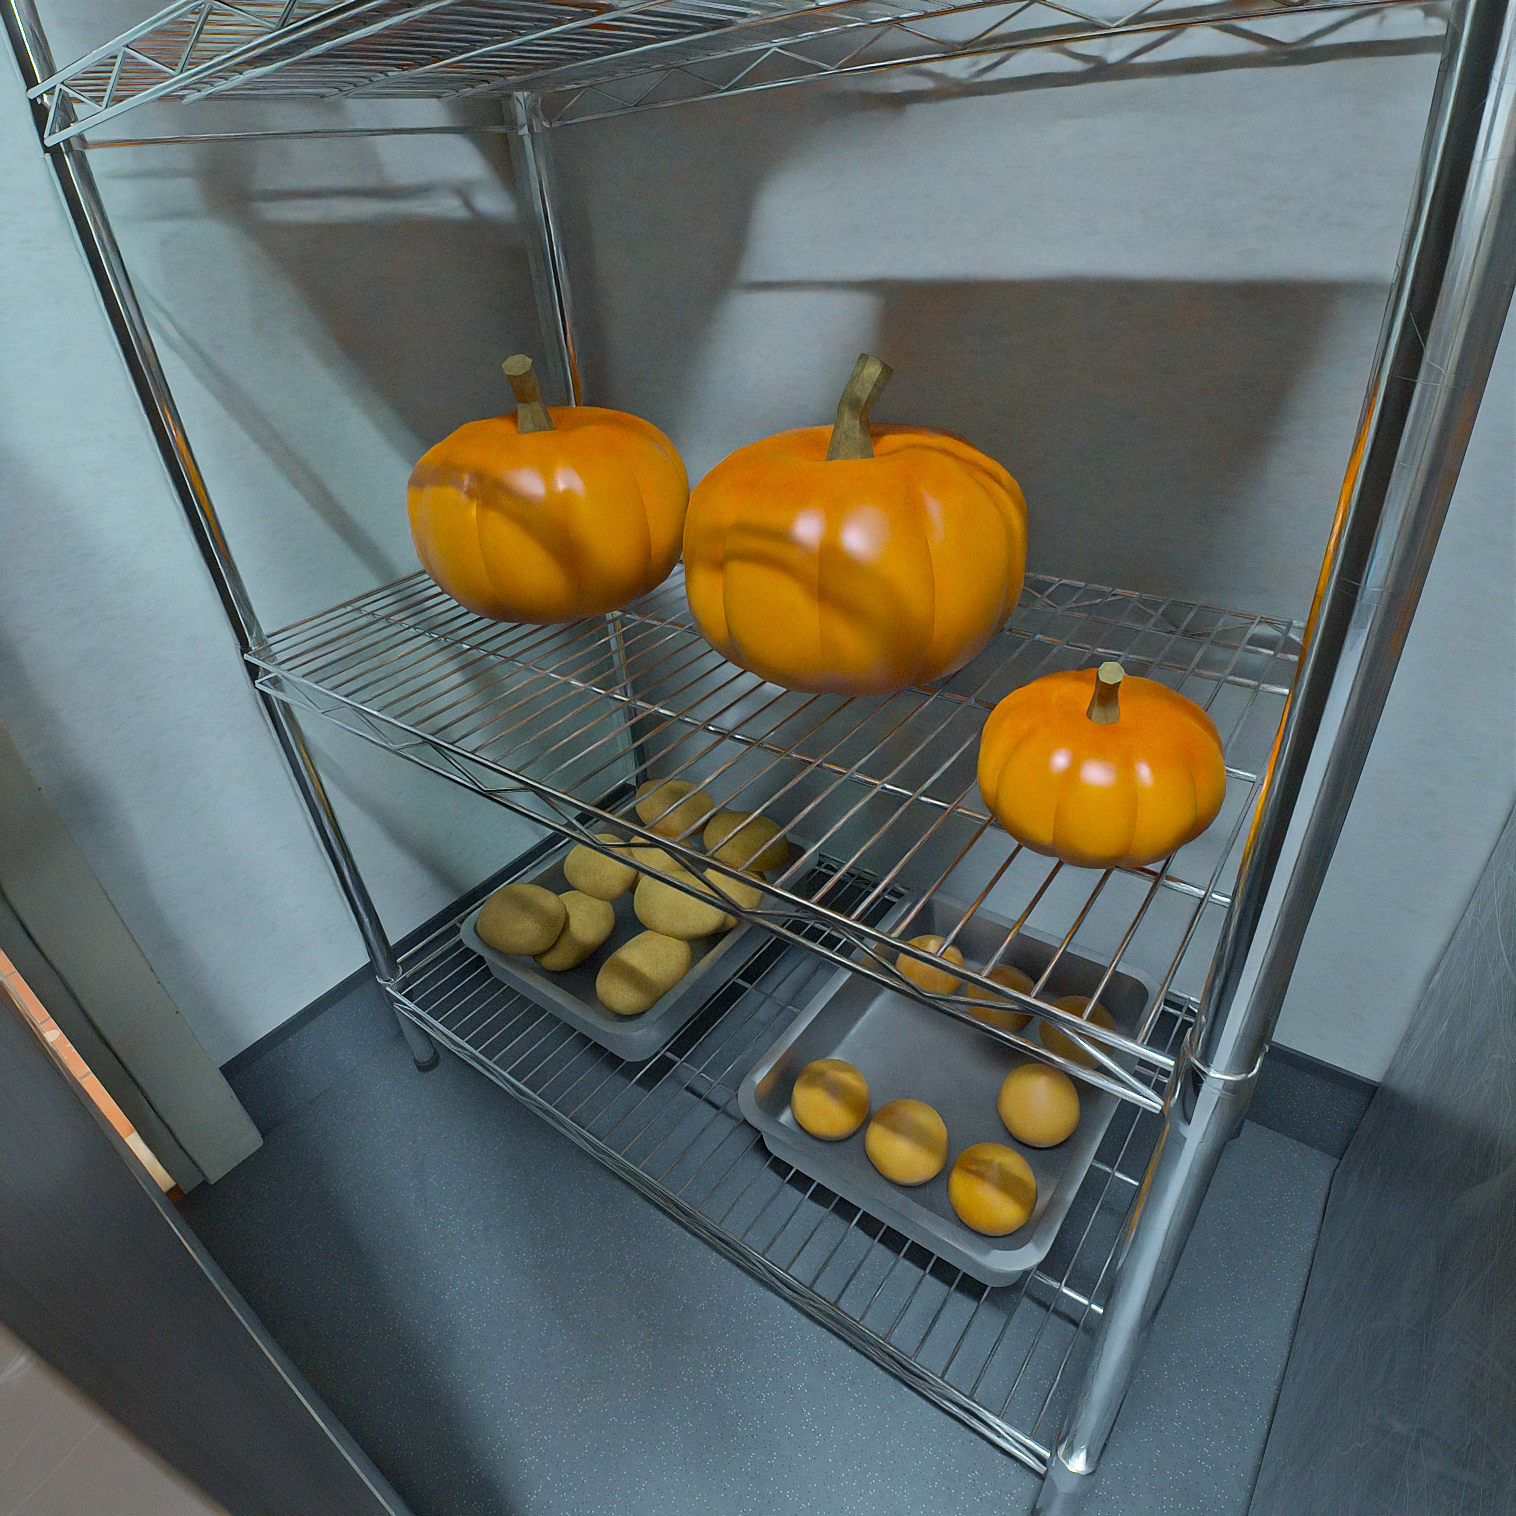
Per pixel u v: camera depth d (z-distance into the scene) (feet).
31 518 2.130
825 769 1.716
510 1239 2.774
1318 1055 2.655
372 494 2.854
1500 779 2.002
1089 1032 1.133
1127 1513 2.047
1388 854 2.246
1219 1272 2.513
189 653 2.531
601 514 2.092
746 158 2.406
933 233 2.207
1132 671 2.449
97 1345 0.389
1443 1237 1.307
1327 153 1.665
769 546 1.638
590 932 3.030
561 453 2.081
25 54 1.660
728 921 3.101
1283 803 0.847
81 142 1.776
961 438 1.857
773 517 1.644
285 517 2.648
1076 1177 2.086
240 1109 3.009
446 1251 2.752
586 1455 2.248
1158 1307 1.365
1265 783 0.870
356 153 2.501
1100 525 2.310
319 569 2.780
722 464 1.880
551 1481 2.201
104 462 2.225
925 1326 2.466
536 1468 2.228
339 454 2.728
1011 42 1.850
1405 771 2.127
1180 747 1.279
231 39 1.538
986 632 1.763
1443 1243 1.296
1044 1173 2.318
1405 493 0.666
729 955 2.936
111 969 2.536
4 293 1.956
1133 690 1.394
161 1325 0.629
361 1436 2.310
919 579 1.615
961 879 3.228
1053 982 2.794
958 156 2.082
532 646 2.269
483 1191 2.923
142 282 2.176
